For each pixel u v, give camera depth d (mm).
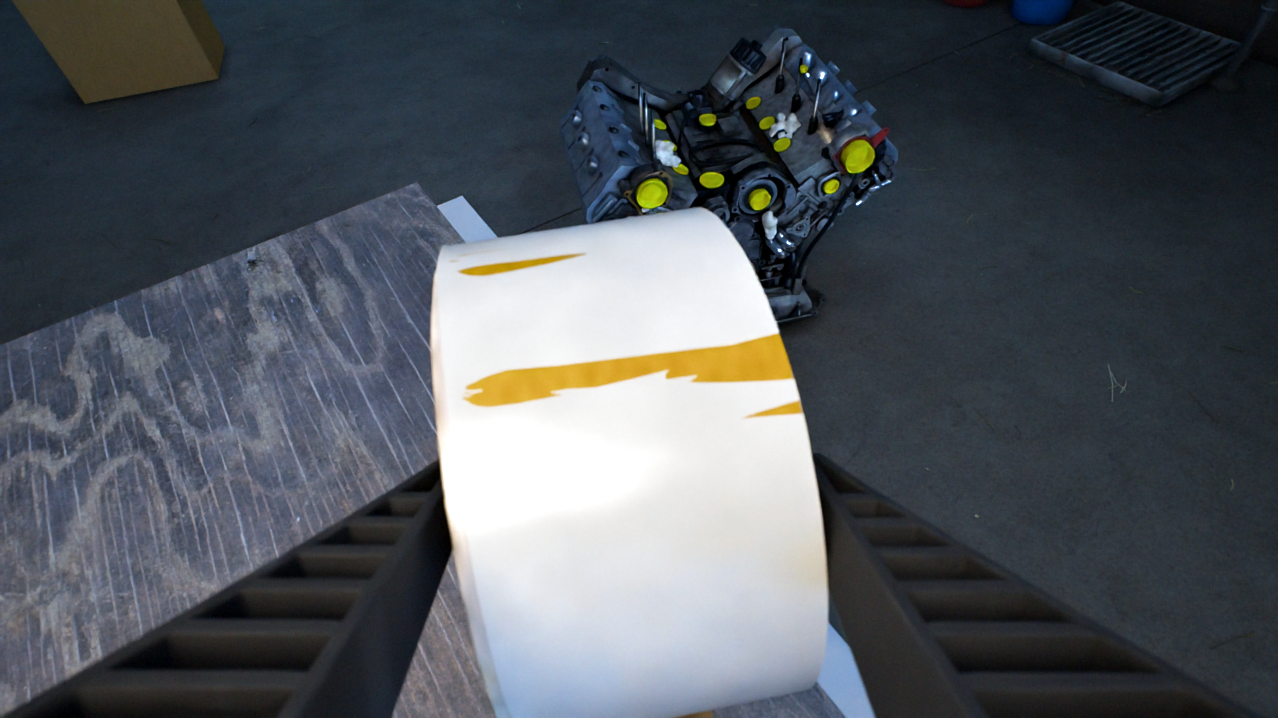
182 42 2637
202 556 481
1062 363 1585
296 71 2768
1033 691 69
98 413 572
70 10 2467
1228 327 1625
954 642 78
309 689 68
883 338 1667
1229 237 1823
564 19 2933
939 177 2066
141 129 2540
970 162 2105
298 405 564
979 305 1718
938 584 87
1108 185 1993
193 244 2071
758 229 1515
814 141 1417
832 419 1523
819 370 1614
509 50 2776
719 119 1515
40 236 2144
